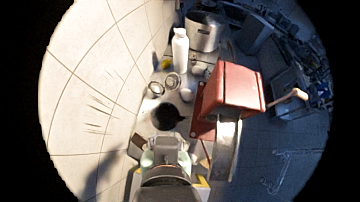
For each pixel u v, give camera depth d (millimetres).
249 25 1450
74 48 111
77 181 111
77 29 99
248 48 1745
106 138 271
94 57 177
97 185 184
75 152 134
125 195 364
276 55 1285
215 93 240
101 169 226
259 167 1028
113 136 313
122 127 376
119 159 352
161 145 77
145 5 290
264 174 971
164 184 51
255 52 1852
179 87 526
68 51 99
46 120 67
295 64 861
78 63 134
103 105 250
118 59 276
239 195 863
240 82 252
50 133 73
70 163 109
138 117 491
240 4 1838
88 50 151
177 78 521
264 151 1127
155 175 55
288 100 1180
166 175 56
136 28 309
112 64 255
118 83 309
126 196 374
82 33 116
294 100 1549
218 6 1265
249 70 275
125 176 395
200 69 560
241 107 228
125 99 375
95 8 113
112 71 264
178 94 556
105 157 258
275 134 1234
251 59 1890
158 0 358
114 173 301
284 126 1291
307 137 1170
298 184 740
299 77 783
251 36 1533
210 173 229
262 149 1141
